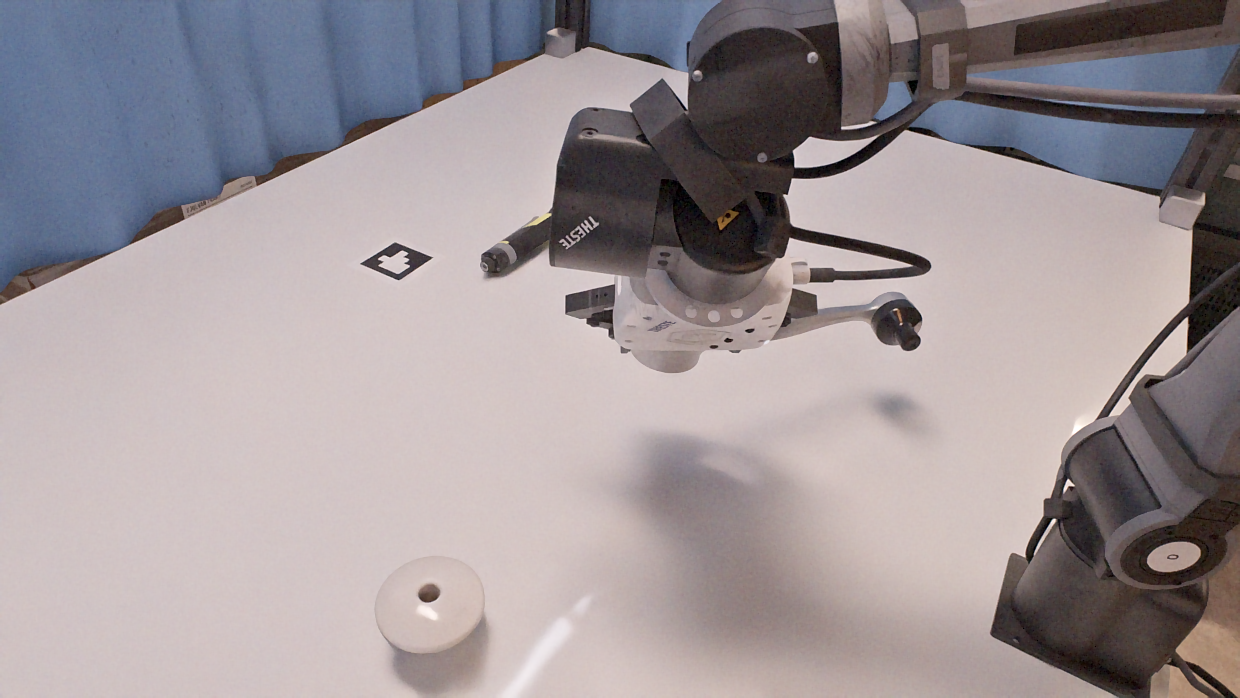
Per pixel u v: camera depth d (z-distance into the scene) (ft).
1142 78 3.371
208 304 2.559
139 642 1.661
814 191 3.400
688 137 1.149
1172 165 3.541
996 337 2.660
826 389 2.407
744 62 1.039
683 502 2.035
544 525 1.954
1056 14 1.000
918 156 3.733
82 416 2.149
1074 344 2.655
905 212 3.301
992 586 1.889
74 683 1.586
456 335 2.508
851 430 2.275
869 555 1.939
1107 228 3.292
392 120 5.593
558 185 1.205
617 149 1.166
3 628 1.668
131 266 2.697
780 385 2.409
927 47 1.025
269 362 2.360
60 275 3.965
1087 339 2.681
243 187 4.740
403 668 1.649
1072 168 3.681
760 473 2.127
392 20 3.508
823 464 2.165
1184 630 1.579
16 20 2.285
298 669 1.635
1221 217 6.616
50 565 1.790
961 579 1.899
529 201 3.195
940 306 2.783
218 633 1.686
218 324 2.484
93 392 2.221
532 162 3.462
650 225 1.207
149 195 2.917
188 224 2.921
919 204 3.363
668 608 1.794
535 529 1.943
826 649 1.737
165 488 1.976
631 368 2.431
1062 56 1.032
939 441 2.260
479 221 3.053
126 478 1.993
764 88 1.057
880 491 2.101
